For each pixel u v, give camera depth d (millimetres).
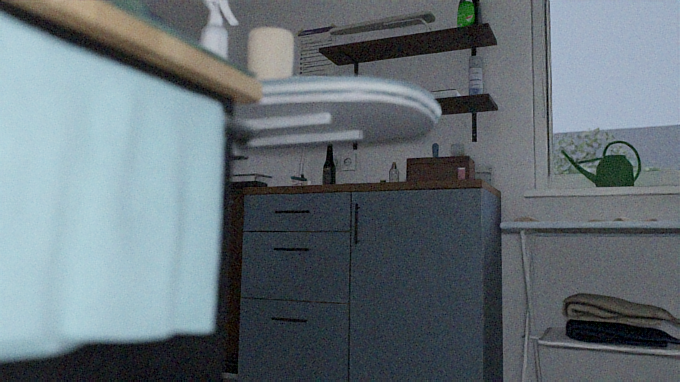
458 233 2051
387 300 2135
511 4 2495
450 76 2576
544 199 2352
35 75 429
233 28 3118
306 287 2281
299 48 2924
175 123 565
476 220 2029
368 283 2173
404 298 2108
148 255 524
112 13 570
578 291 2262
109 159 484
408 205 2140
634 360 2156
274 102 909
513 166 2418
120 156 493
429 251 2088
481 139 2487
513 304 2359
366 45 2536
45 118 435
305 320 2229
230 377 2874
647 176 2244
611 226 1574
